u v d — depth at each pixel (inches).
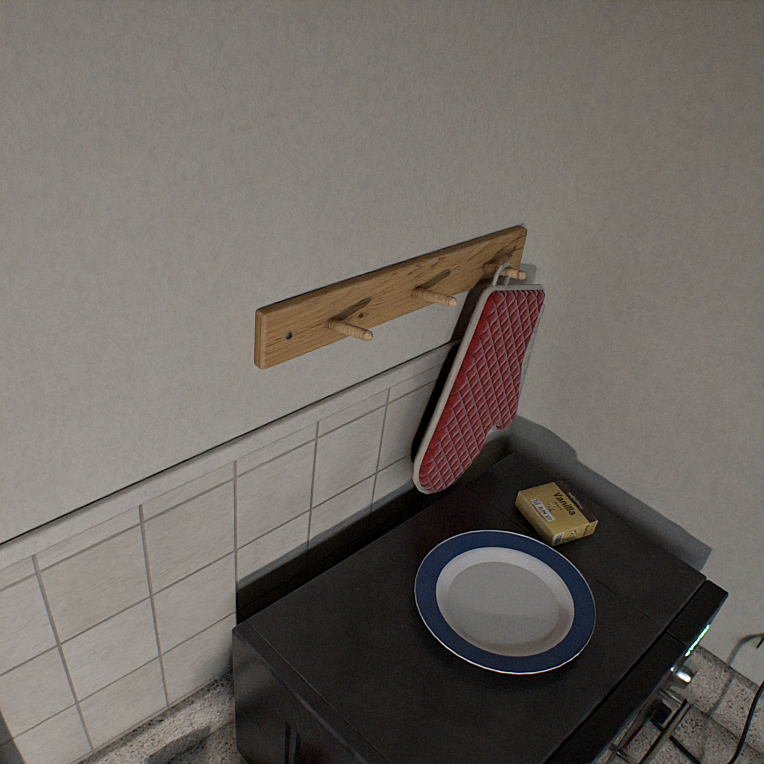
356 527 38.84
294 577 36.84
